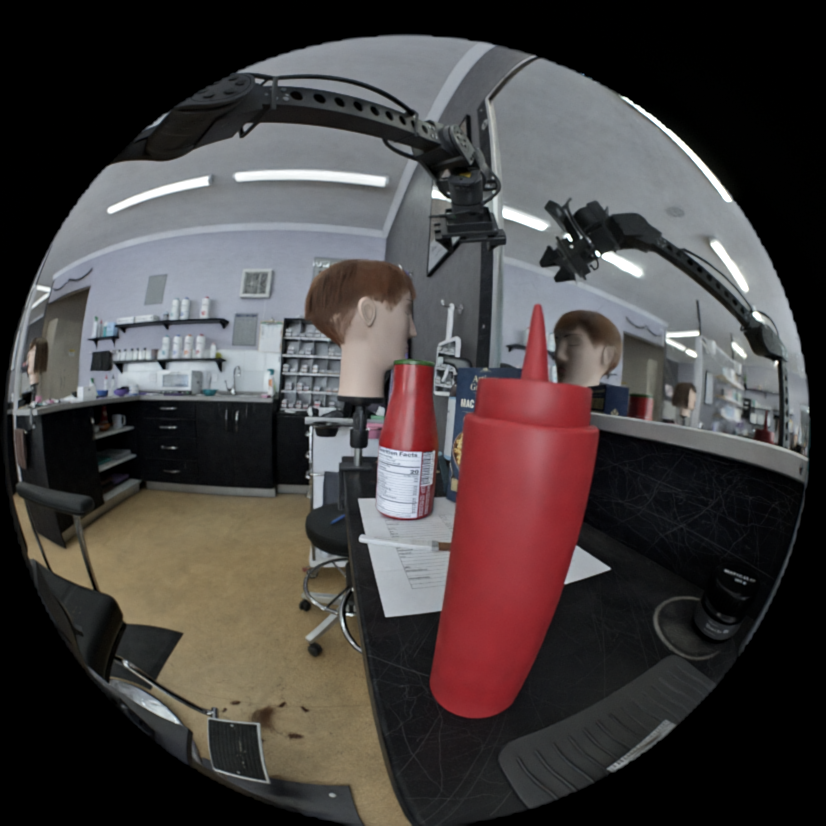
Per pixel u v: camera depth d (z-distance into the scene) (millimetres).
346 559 1275
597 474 368
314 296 514
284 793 268
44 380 1938
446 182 469
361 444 592
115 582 946
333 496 1308
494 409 101
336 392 2664
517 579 96
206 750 338
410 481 365
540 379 106
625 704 93
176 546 1454
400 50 467
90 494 1339
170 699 493
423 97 917
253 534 1799
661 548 252
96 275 1920
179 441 2160
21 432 674
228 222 2224
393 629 186
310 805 235
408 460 360
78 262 1715
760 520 130
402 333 550
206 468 2252
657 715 66
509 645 101
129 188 1075
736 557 151
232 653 834
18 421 692
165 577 1150
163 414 2090
